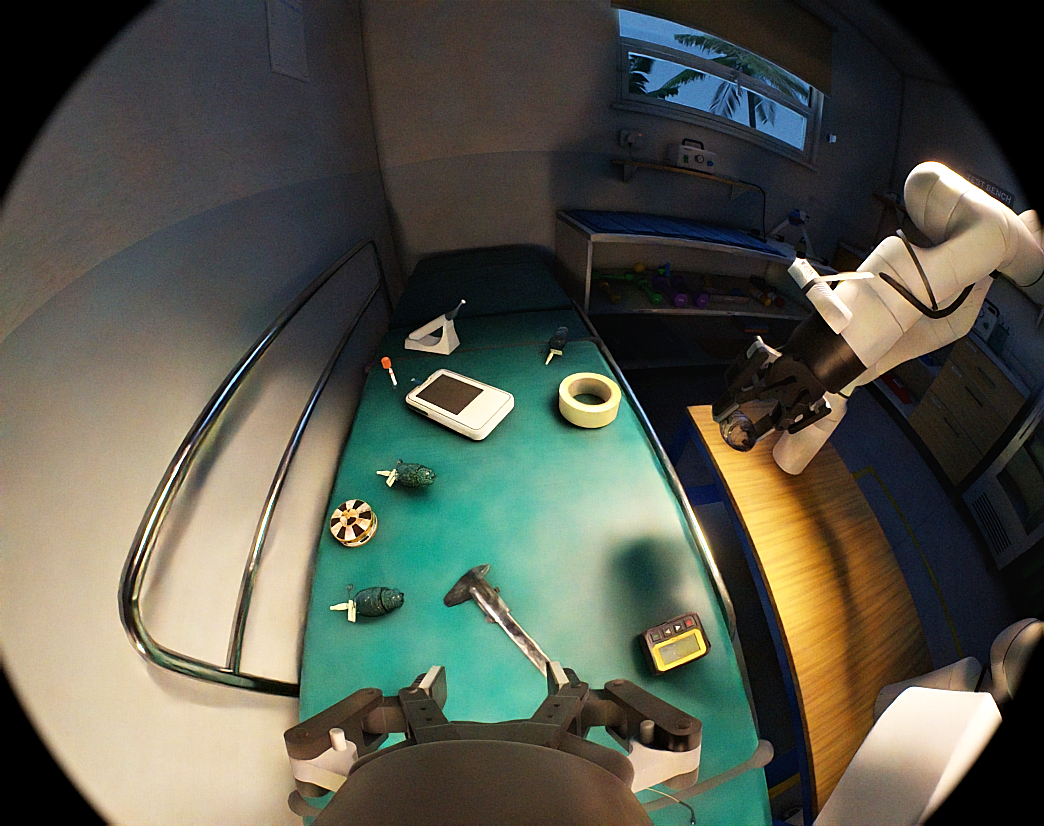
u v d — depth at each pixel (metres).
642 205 1.402
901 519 0.854
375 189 1.108
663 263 1.657
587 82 0.923
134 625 0.117
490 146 1.150
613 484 0.477
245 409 0.444
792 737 0.351
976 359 0.549
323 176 0.660
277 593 0.445
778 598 0.397
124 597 0.118
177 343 0.285
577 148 1.180
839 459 0.577
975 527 0.606
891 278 0.119
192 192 0.249
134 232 0.170
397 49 0.718
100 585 0.127
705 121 1.047
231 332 0.404
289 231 0.549
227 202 0.334
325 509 0.686
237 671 0.219
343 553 0.411
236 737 0.218
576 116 1.057
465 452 0.535
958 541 0.626
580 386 0.609
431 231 1.427
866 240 1.367
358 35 0.589
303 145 0.522
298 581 0.519
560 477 0.491
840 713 0.222
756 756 0.185
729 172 1.218
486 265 1.200
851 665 0.271
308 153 0.555
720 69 0.791
